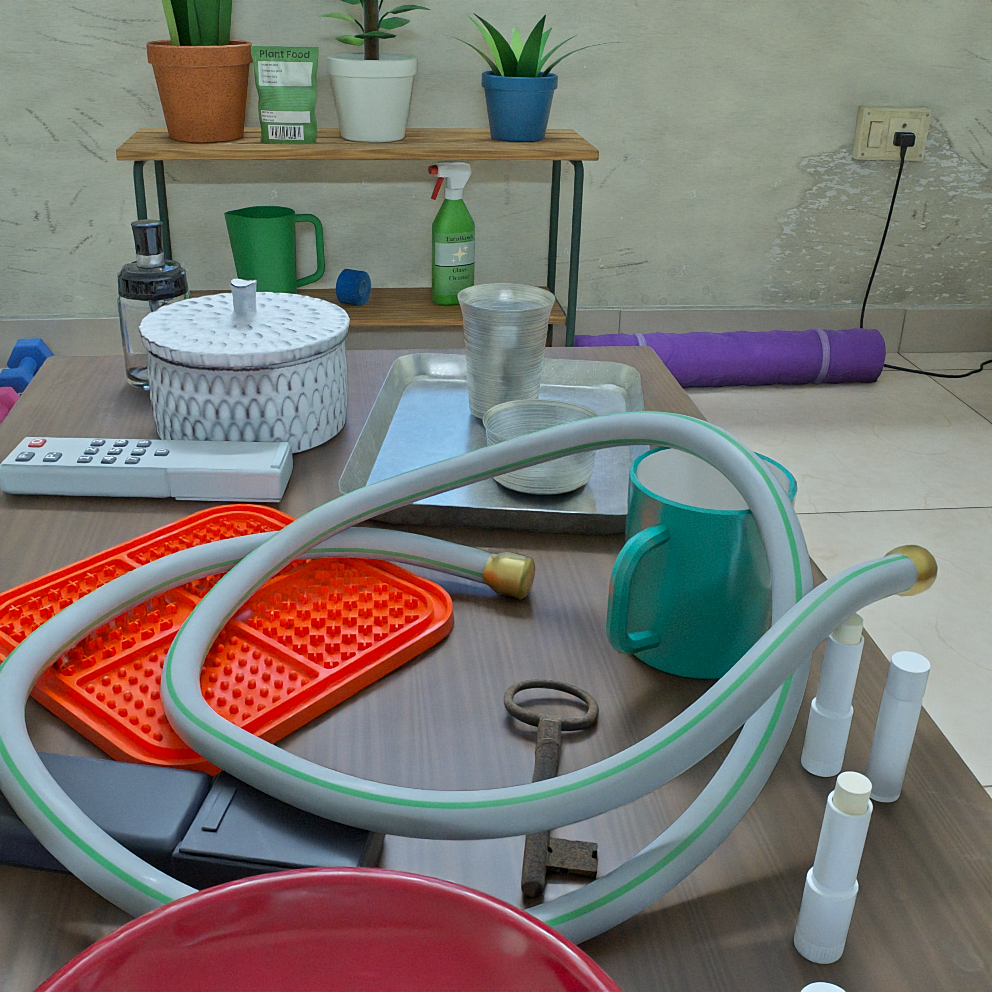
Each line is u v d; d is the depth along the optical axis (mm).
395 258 2161
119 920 413
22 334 2126
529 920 338
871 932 417
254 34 1954
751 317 2292
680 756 411
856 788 374
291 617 595
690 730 413
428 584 623
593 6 2001
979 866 449
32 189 2022
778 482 509
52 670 538
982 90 2151
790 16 2049
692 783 492
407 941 345
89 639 571
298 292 2096
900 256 2283
